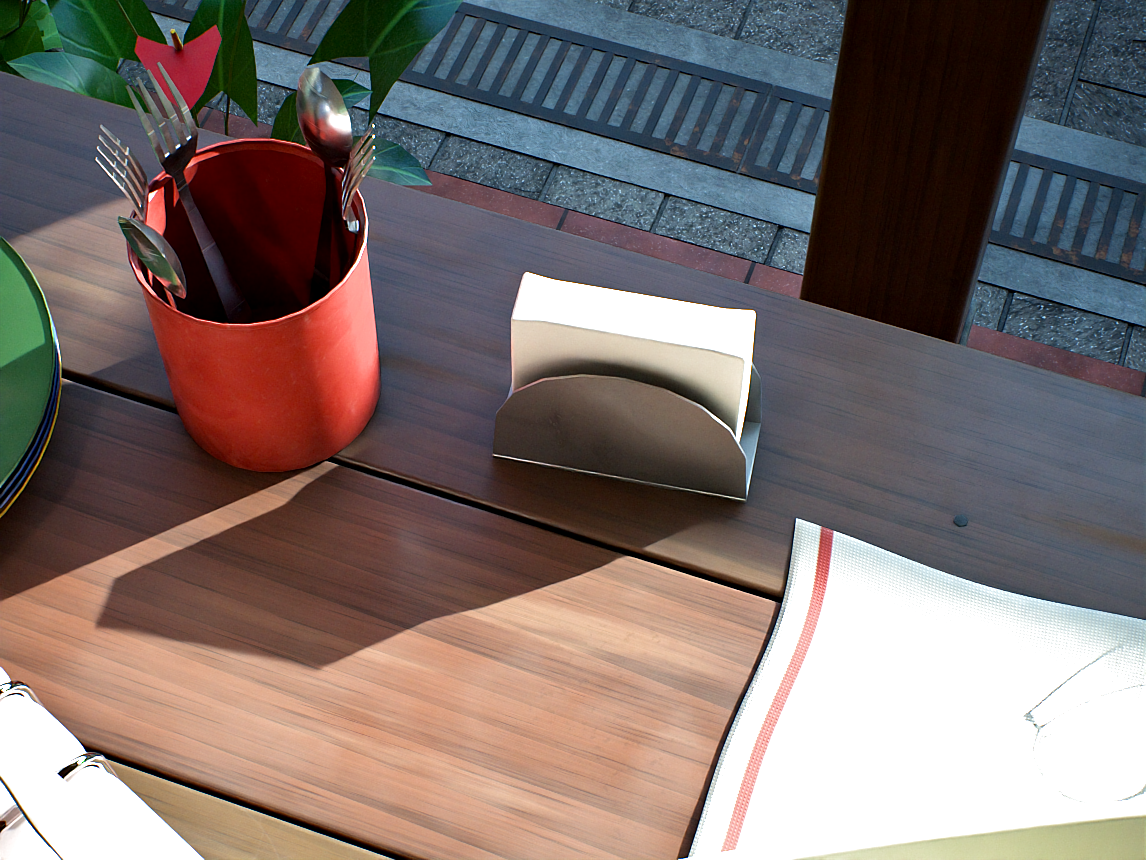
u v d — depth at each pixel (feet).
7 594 3.278
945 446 3.441
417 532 3.345
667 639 3.242
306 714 3.167
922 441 3.446
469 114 7.145
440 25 5.933
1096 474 3.413
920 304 5.680
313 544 3.332
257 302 3.564
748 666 3.217
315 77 3.055
